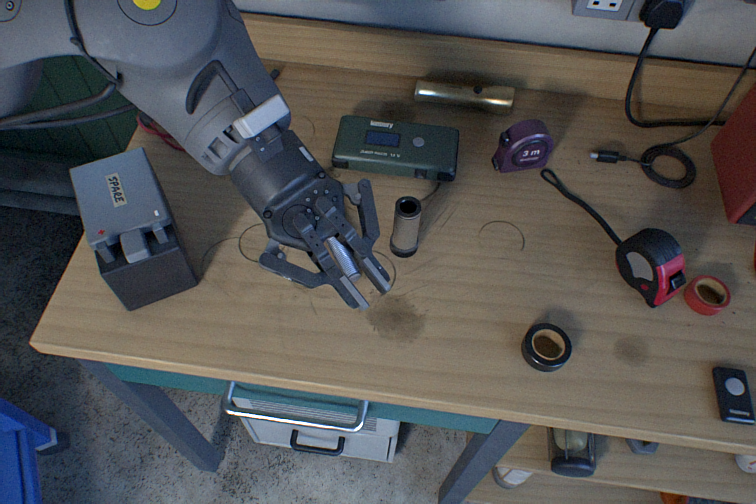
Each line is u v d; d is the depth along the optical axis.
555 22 0.841
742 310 0.706
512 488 1.203
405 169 0.785
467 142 0.845
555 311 0.699
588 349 0.673
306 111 0.870
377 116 0.868
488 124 0.866
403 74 0.918
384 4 0.855
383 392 0.638
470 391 0.642
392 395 0.638
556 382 0.650
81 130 1.483
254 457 1.364
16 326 1.528
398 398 0.641
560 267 0.733
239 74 0.488
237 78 0.486
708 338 0.685
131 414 1.411
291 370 0.649
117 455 1.358
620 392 0.646
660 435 0.624
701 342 0.682
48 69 1.316
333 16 0.884
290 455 1.369
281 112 0.438
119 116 1.418
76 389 1.441
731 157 0.774
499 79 0.900
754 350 0.678
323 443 1.271
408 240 0.704
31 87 0.510
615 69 0.856
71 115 1.439
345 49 0.893
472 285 0.715
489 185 0.802
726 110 0.890
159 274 0.649
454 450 1.386
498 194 0.794
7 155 1.601
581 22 0.835
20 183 1.709
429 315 0.691
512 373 0.654
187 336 0.668
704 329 0.691
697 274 0.733
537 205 0.785
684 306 0.707
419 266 0.728
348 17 0.882
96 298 0.691
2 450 1.148
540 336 0.677
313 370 0.650
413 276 0.720
